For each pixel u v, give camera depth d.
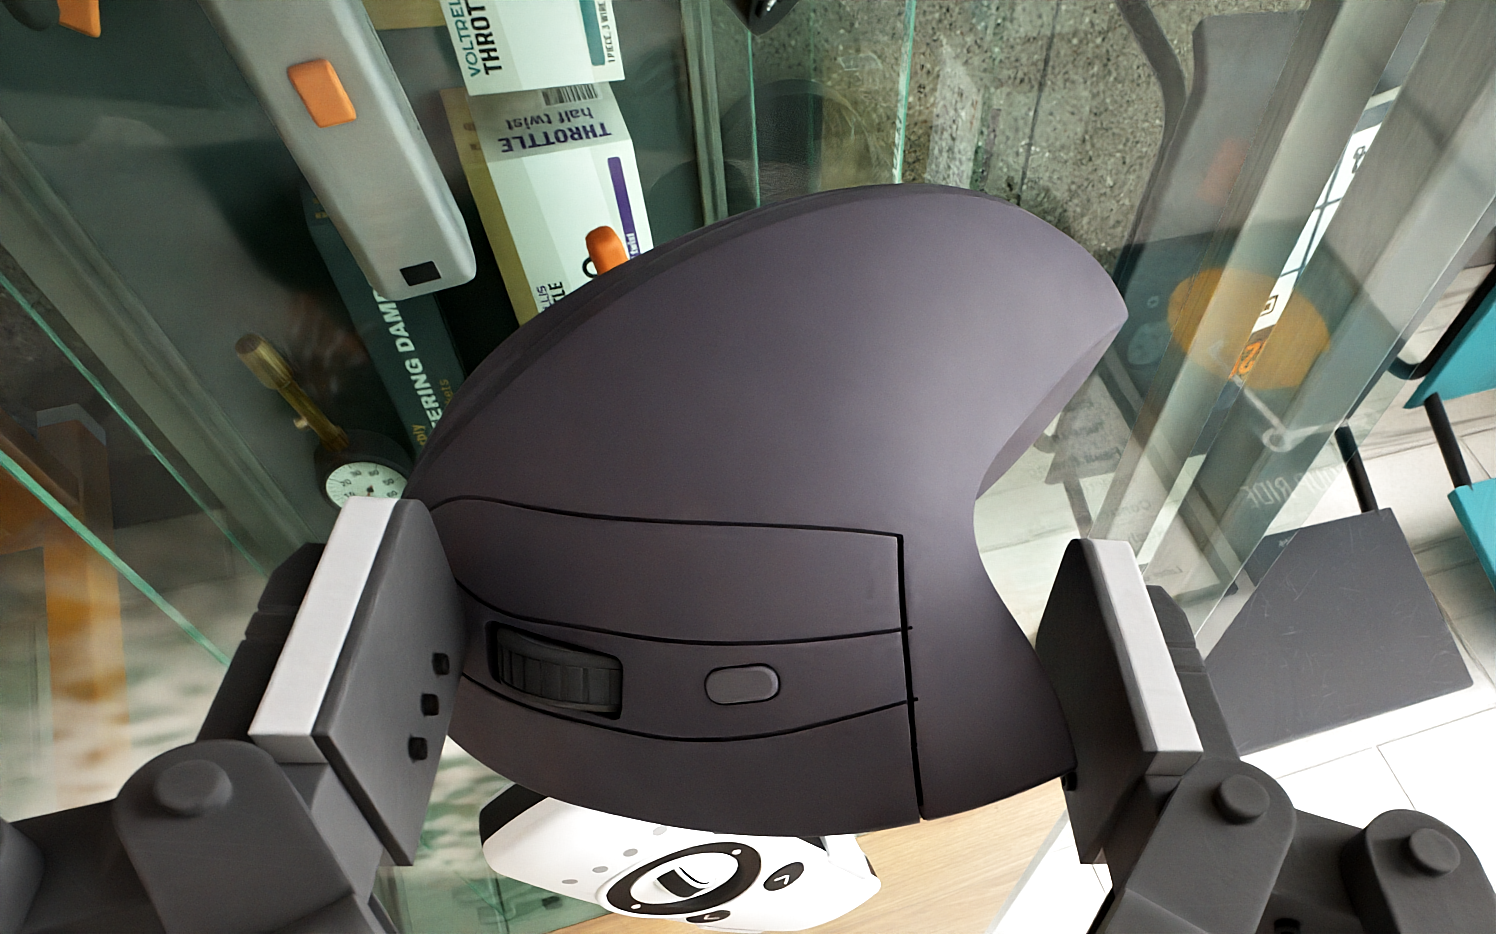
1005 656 0.105
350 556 0.089
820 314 0.101
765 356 0.100
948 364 0.107
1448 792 1.035
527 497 0.104
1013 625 0.106
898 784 0.107
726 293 0.100
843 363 0.101
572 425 0.102
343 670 0.081
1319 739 1.045
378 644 0.087
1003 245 0.110
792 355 0.100
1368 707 0.981
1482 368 1.069
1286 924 0.089
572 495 0.102
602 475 0.101
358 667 0.083
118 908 0.070
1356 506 1.189
